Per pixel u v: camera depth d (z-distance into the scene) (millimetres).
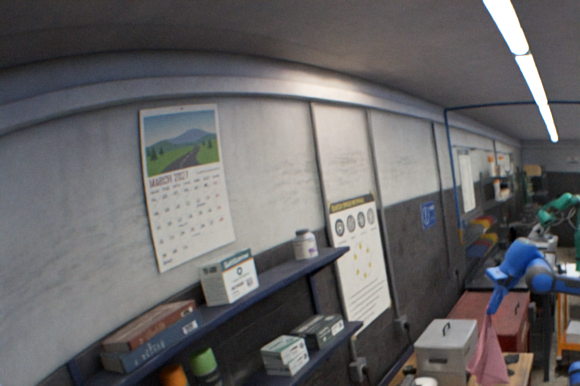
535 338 3632
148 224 749
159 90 615
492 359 1582
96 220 590
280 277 1047
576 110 3086
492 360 1583
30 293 440
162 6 375
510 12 726
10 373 396
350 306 1738
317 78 1297
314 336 1249
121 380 563
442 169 2860
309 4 666
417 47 1238
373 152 1783
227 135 943
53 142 394
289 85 1101
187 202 853
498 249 4531
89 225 573
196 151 837
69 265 538
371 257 1891
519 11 859
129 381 577
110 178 597
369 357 1928
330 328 1313
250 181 1087
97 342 636
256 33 753
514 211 6478
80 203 531
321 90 1284
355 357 1758
